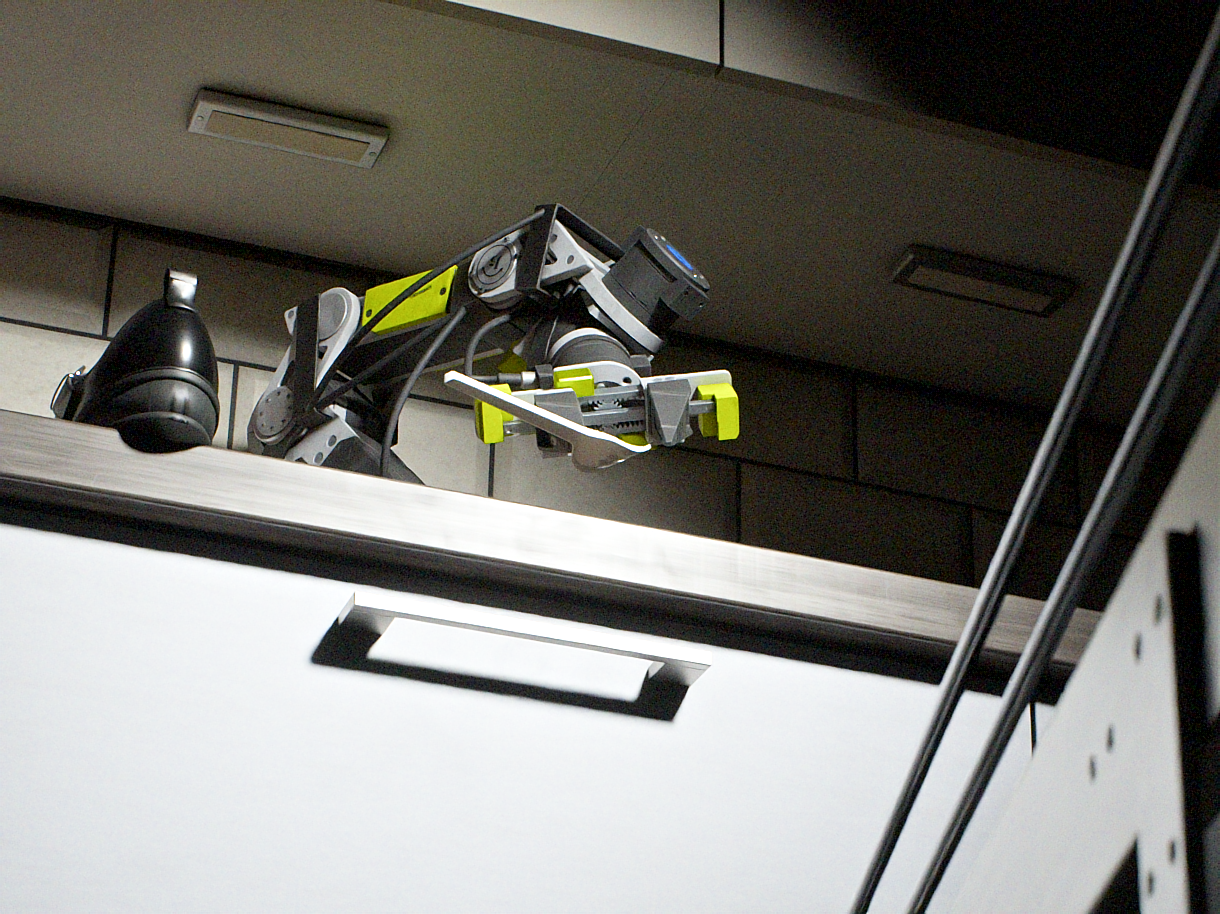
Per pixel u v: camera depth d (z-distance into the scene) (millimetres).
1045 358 2403
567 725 1534
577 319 1939
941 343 2384
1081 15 2145
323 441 2033
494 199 2197
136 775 1437
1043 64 2112
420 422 2263
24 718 1426
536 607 1552
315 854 1457
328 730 1484
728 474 2352
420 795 1490
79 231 2213
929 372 2428
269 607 1495
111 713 1444
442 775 1498
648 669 1564
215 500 1479
